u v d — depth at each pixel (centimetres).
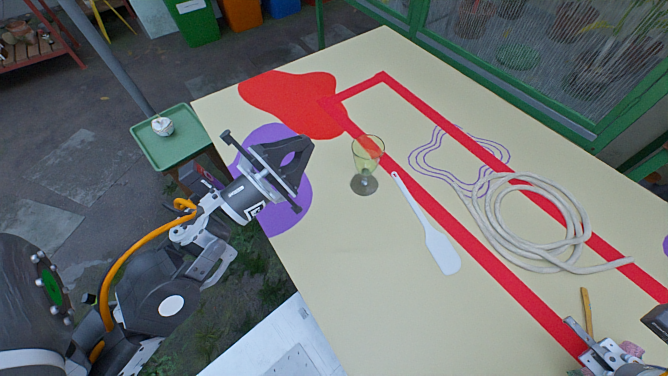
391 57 94.7
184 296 33.5
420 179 66.2
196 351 117.3
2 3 312.8
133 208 157.5
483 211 61.0
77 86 222.7
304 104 82.3
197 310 126.3
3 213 157.6
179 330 121.9
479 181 64.1
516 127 74.8
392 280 53.2
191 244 34.4
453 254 55.3
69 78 229.0
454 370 45.0
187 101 208.8
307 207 62.7
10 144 188.3
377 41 100.5
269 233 59.4
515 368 44.9
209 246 34.0
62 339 18.5
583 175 65.6
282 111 80.9
